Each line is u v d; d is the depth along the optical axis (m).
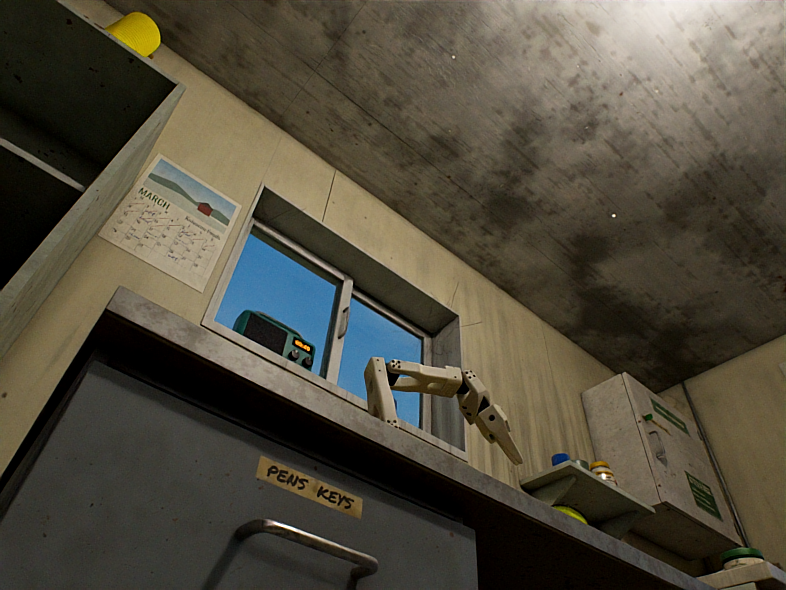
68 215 0.793
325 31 1.696
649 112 1.804
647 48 1.660
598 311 2.483
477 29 1.659
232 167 1.644
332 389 1.406
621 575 0.708
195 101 1.702
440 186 2.072
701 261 2.235
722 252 2.194
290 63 1.775
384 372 0.857
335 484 0.479
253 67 1.792
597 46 1.668
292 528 0.389
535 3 1.595
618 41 1.652
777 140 1.837
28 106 1.198
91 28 1.067
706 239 2.154
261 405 0.475
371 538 0.472
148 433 0.394
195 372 0.447
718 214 2.067
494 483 0.592
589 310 2.482
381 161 2.013
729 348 2.599
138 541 0.349
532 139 1.906
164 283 1.245
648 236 2.165
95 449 0.363
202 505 0.391
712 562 2.261
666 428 2.203
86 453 0.358
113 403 0.389
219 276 1.370
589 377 2.541
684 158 1.912
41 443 0.361
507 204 2.107
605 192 2.036
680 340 2.583
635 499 1.753
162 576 0.347
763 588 1.110
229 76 1.820
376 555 0.466
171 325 0.432
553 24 1.632
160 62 1.692
